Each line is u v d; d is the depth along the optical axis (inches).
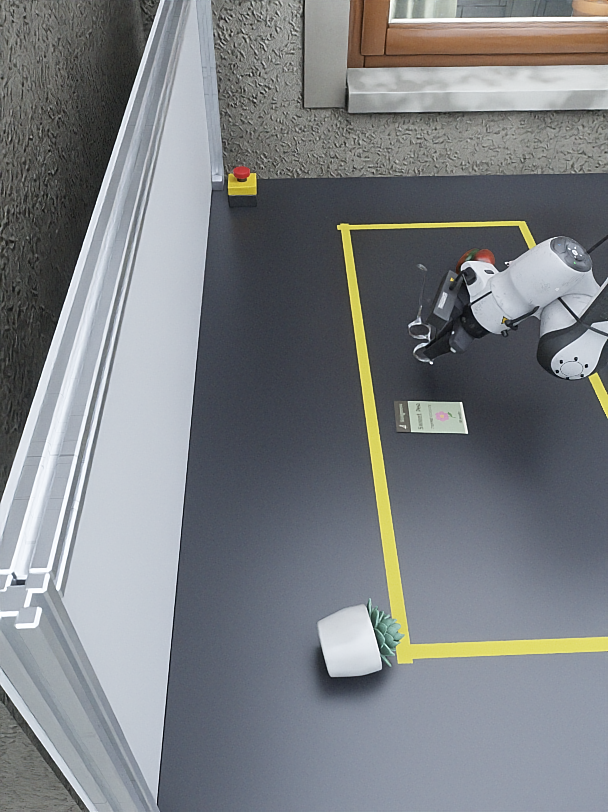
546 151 77.48
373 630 33.27
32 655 13.87
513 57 72.08
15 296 31.56
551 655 35.85
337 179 71.39
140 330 30.26
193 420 47.44
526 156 77.80
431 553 40.11
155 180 35.36
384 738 32.95
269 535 40.93
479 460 45.04
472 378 50.49
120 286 21.06
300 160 76.97
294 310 56.04
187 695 34.34
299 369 51.10
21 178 32.75
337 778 31.72
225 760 32.24
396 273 59.71
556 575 39.13
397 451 45.55
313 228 64.75
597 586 38.65
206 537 40.82
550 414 47.97
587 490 43.36
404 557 39.91
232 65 69.63
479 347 52.91
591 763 32.21
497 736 33.03
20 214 32.49
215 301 56.83
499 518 41.85
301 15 66.70
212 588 38.48
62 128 39.54
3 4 31.11
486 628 36.88
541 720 33.56
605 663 35.56
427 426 46.96
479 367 51.32
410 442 46.11
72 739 17.47
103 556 22.83
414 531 41.17
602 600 38.05
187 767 32.02
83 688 16.74
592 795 31.26
